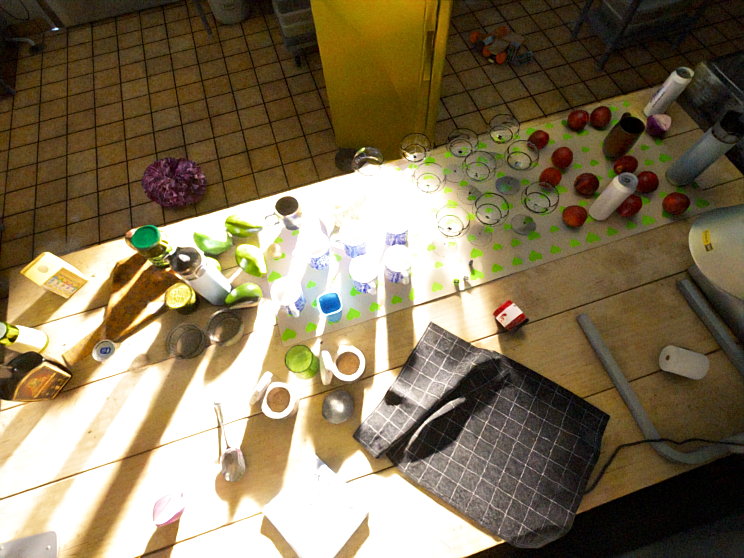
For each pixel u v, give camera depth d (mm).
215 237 1147
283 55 2891
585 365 1037
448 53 2822
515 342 1070
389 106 1951
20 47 3064
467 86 2677
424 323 1104
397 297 1136
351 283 1161
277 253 1172
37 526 937
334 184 1313
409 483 941
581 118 1310
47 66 2956
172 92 2779
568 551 1132
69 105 2770
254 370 1070
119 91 2807
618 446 948
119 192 2430
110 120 2691
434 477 940
